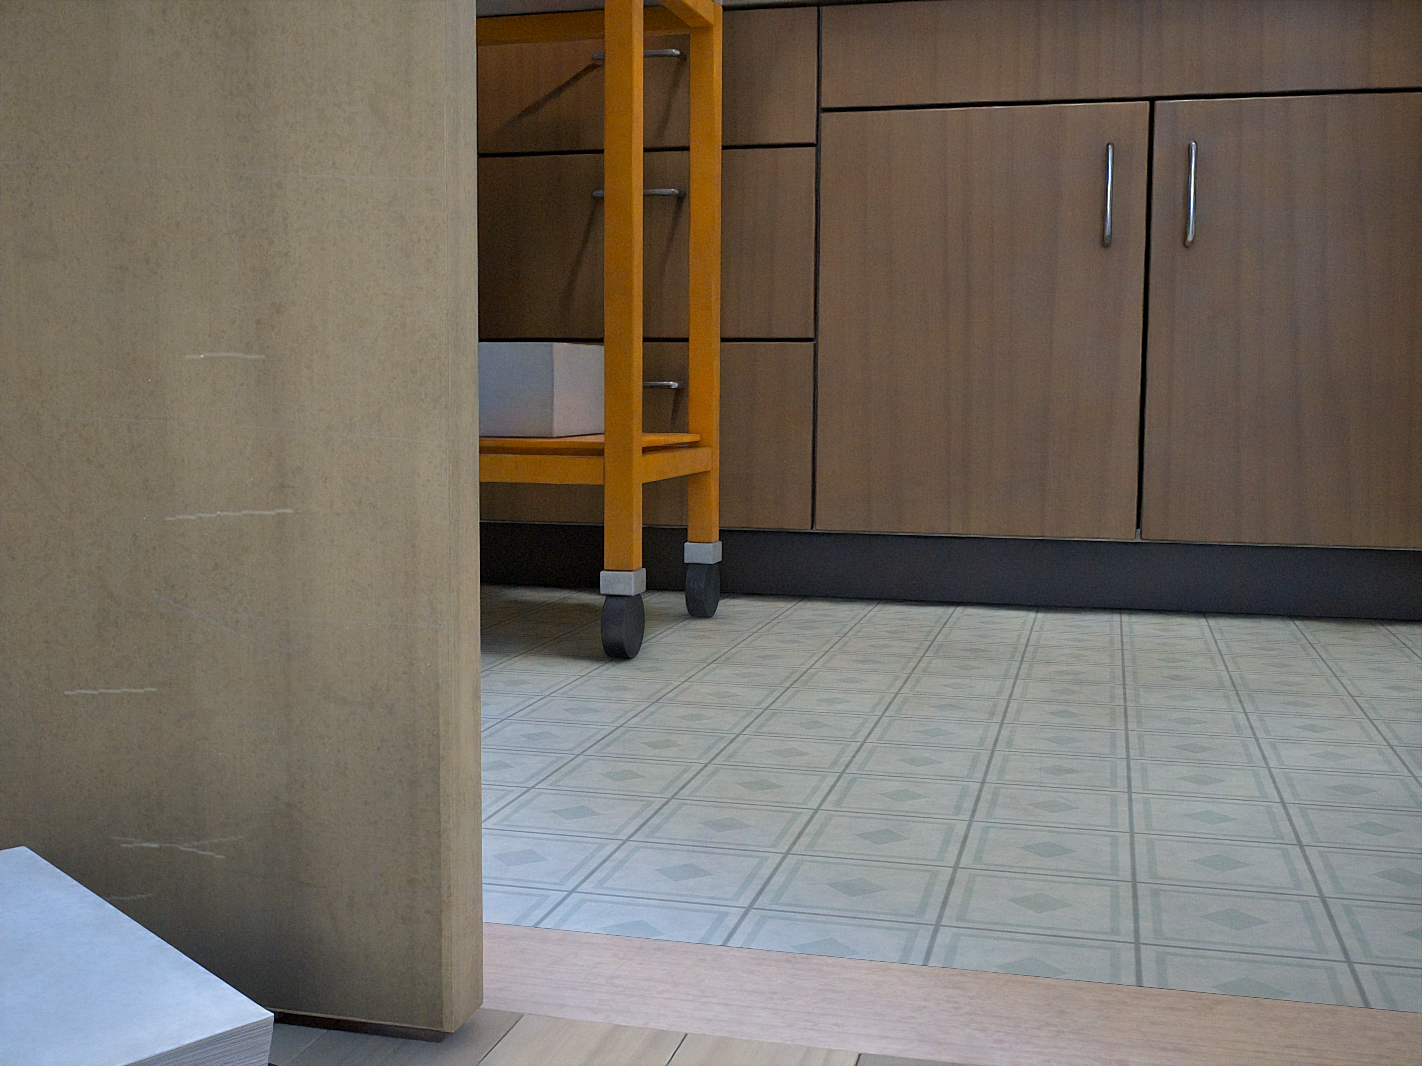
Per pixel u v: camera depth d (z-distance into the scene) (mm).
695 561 1833
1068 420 1868
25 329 665
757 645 1657
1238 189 1796
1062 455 1873
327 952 655
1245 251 1800
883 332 1914
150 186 644
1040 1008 694
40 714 681
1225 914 820
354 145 619
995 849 934
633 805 1026
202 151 636
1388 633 1763
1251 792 1068
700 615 1843
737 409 1968
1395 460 1780
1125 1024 677
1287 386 1802
